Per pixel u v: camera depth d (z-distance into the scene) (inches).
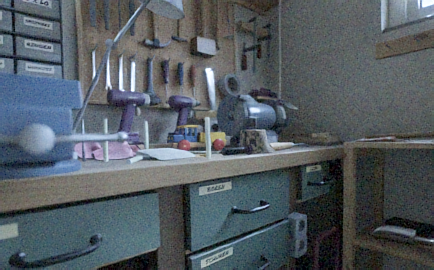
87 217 16.87
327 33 51.58
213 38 51.97
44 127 10.52
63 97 12.68
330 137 43.60
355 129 48.15
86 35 36.86
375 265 44.91
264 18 63.52
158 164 20.04
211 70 50.17
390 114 43.46
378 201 44.21
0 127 10.74
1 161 10.73
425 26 39.15
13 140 10.16
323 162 36.91
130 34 40.27
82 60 36.60
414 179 41.12
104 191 16.74
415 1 43.92
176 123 43.53
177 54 46.66
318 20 52.96
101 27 38.16
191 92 48.78
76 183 15.66
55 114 12.07
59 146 12.09
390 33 42.91
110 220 17.84
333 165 48.25
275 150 33.10
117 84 39.86
